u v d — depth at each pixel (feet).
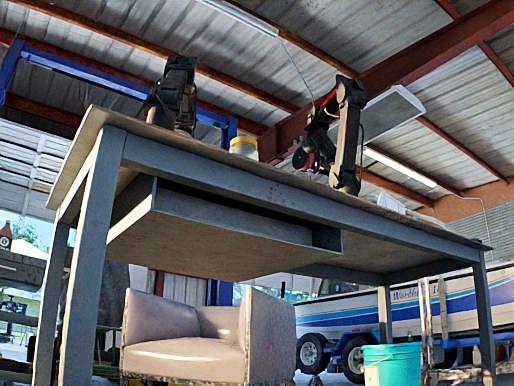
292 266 3.935
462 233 27.644
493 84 16.142
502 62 13.729
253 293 5.401
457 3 12.076
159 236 3.116
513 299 11.396
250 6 13.616
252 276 4.439
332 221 3.383
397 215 3.782
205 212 3.238
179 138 2.570
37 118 20.155
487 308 4.658
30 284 6.376
